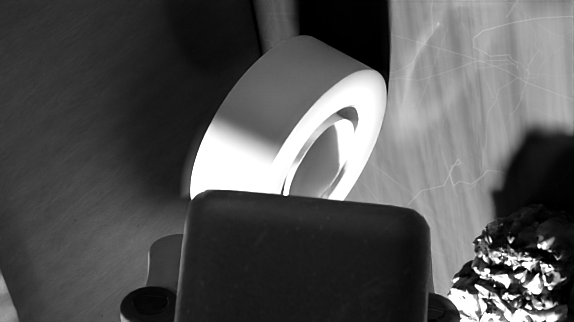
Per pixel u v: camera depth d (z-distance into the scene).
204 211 0.128
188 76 0.340
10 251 0.313
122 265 0.342
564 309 0.293
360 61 0.333
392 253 0.123
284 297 0.124
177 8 0.331
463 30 0.301
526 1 0.282
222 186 0.310
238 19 0.348
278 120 0.302
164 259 0.277
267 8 0.349
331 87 0.304
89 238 0.330
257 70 0.310
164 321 0.259
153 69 0.330
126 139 0.330
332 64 0.311
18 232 0.313
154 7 0.325
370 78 0.318
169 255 0.278
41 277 0.322
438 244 0.350
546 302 0.293
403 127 0.334
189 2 0.333
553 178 0.305
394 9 0.313
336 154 0.334
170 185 0.347
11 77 0.298
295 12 0.341
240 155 0.305
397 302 0.122
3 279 0.293
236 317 0.124
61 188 0.319
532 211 0.302
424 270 0.123
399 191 0.350
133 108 0.329
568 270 0.293
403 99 0.329
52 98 0.309
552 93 0.291
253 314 0.124
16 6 0.294
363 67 0.314
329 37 0.337
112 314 0.345
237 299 0.124
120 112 0.326
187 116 0.344
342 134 0.330
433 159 0.332
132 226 0.341
